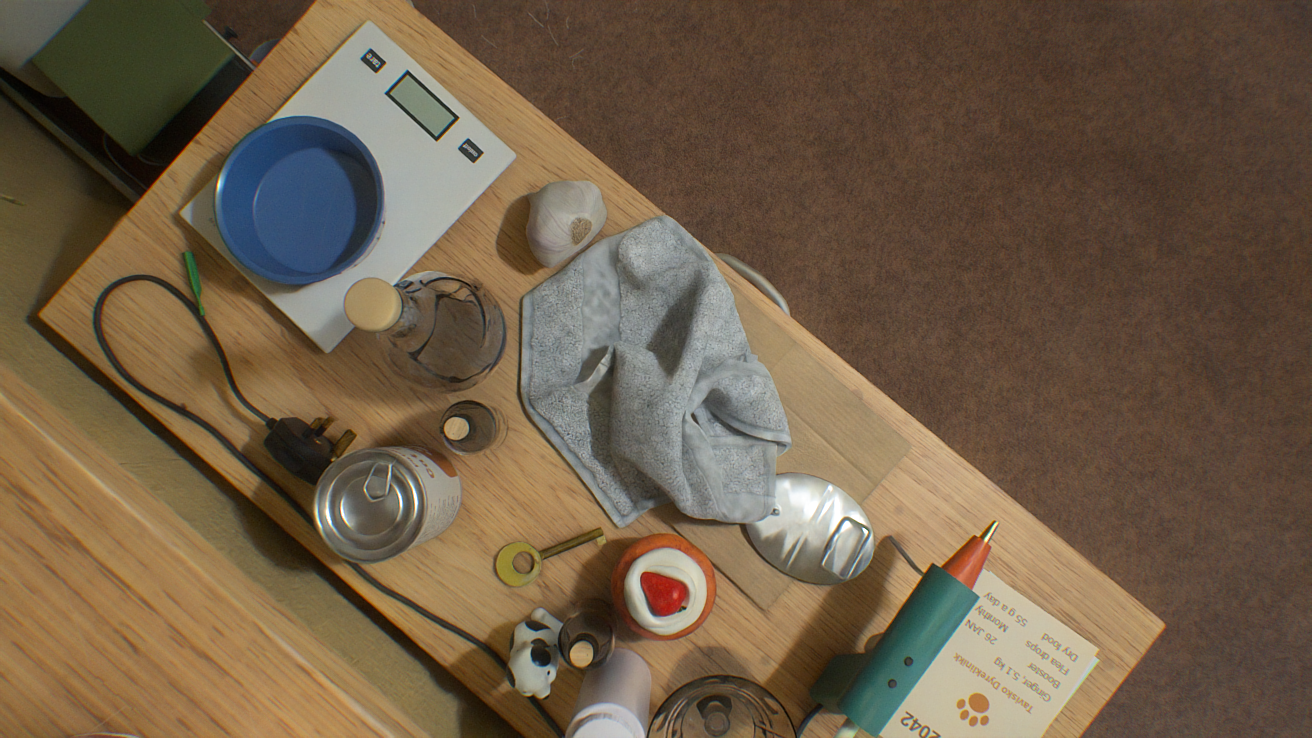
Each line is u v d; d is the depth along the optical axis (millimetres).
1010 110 1545
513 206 742
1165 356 1513
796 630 716
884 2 1560
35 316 792
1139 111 1545
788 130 1543
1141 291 1521
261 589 273
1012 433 1504
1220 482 1497
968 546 632
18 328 746
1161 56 1552
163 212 742
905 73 1550
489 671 714
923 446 727
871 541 711
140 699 254
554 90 1549
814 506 716
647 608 653
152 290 737
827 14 1558
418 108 727
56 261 956
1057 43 1554
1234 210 1532
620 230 740
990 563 720
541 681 632
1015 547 721
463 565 720
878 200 1534
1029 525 722
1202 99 1546
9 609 256
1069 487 1497
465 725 707
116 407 750
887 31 1556
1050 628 714
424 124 726
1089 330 1517
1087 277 1523
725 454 712
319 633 665
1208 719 1468
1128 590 1484
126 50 1229
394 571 720
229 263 739
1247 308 1519
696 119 1545
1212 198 1533
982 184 1536
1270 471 1498
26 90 1544
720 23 1558
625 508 717
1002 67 1551
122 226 741
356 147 687
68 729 254
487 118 748
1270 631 1479
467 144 723
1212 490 1496
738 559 716
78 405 704
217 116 748
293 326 735
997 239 1528
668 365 685
